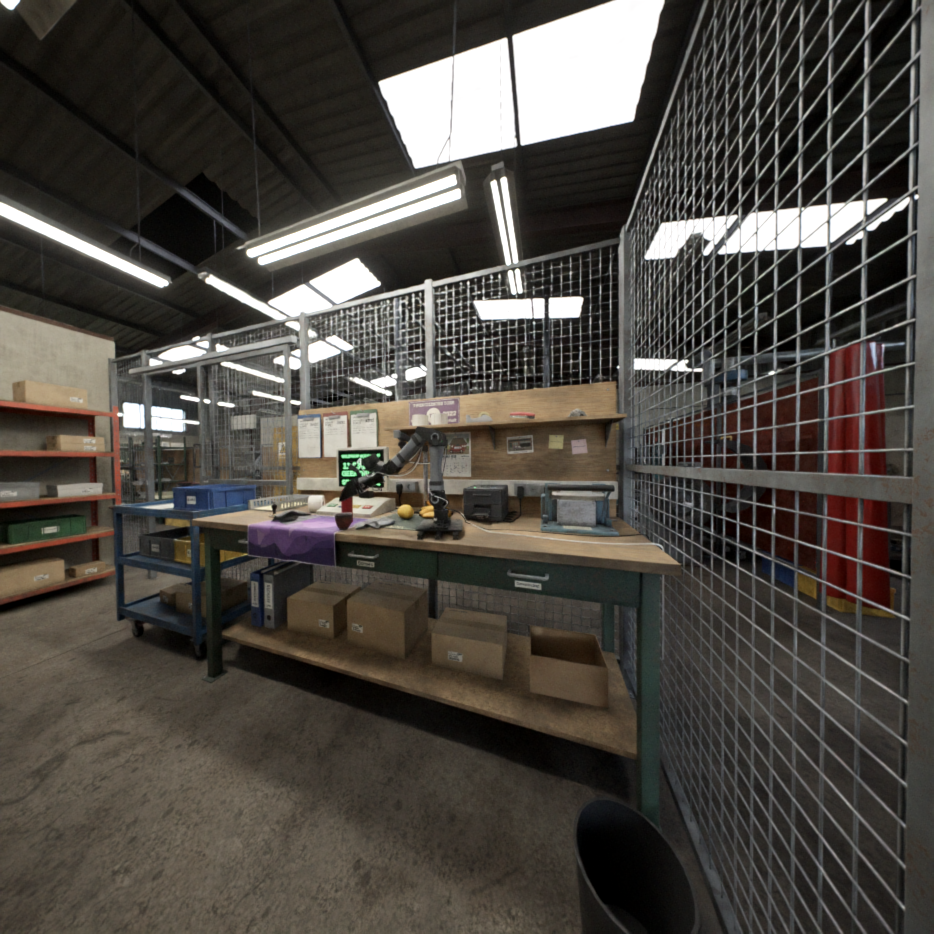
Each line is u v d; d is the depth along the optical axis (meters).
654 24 2.667
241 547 1.430
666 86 3.052
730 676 1.511
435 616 1.824
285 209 5.243
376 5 2.803
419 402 1.809
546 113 3.473
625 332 1.394
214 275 3.108
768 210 3.773
